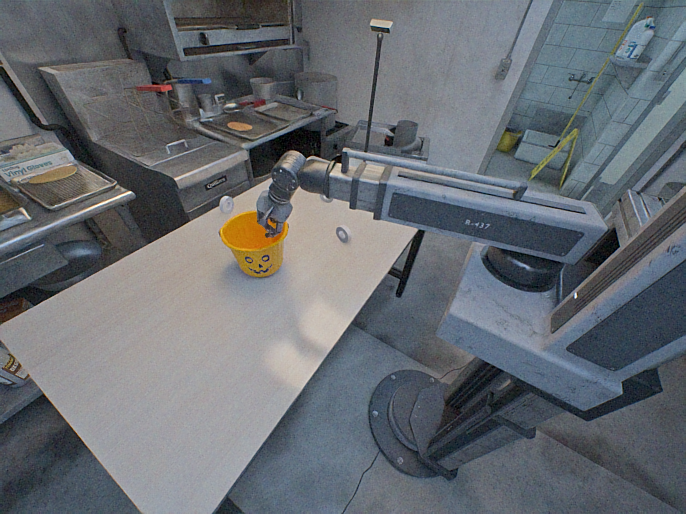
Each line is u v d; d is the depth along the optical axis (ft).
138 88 3.430
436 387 4.434
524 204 1.649
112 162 4.530
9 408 3.564
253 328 2.662
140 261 3.177
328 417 4.479
